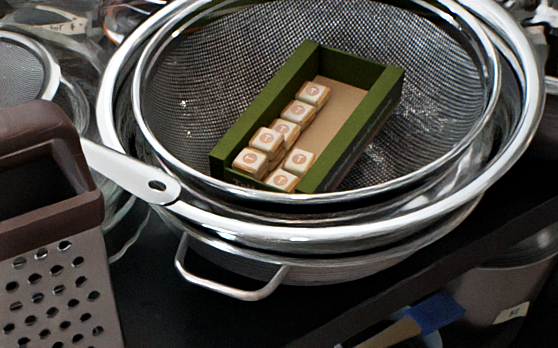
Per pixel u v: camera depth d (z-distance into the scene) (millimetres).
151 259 692
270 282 544
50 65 646
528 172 739
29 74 675
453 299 958
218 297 665
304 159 620
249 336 641
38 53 658
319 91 655
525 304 1014
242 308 658
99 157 574
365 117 611
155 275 681
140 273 683
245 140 625
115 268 687
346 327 670
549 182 731
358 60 648
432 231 566
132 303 664
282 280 593
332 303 658
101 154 575
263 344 636
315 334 648
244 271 596
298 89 665
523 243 947
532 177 735
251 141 623
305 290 666
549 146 687
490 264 939
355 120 611
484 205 717
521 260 940
